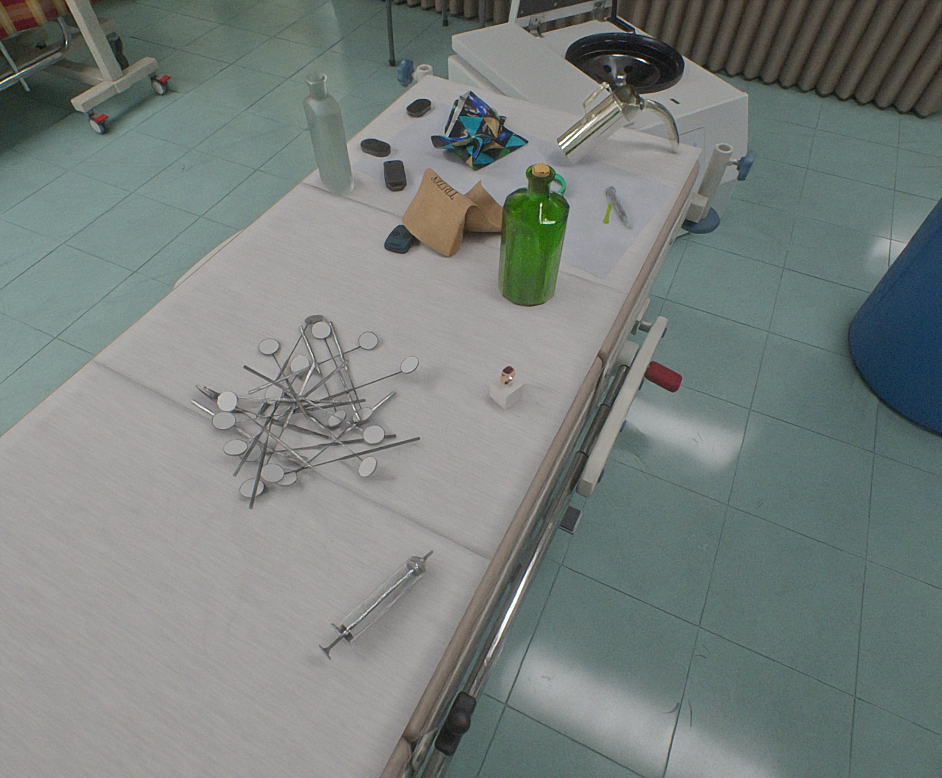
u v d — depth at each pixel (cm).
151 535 62.8
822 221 190.2
